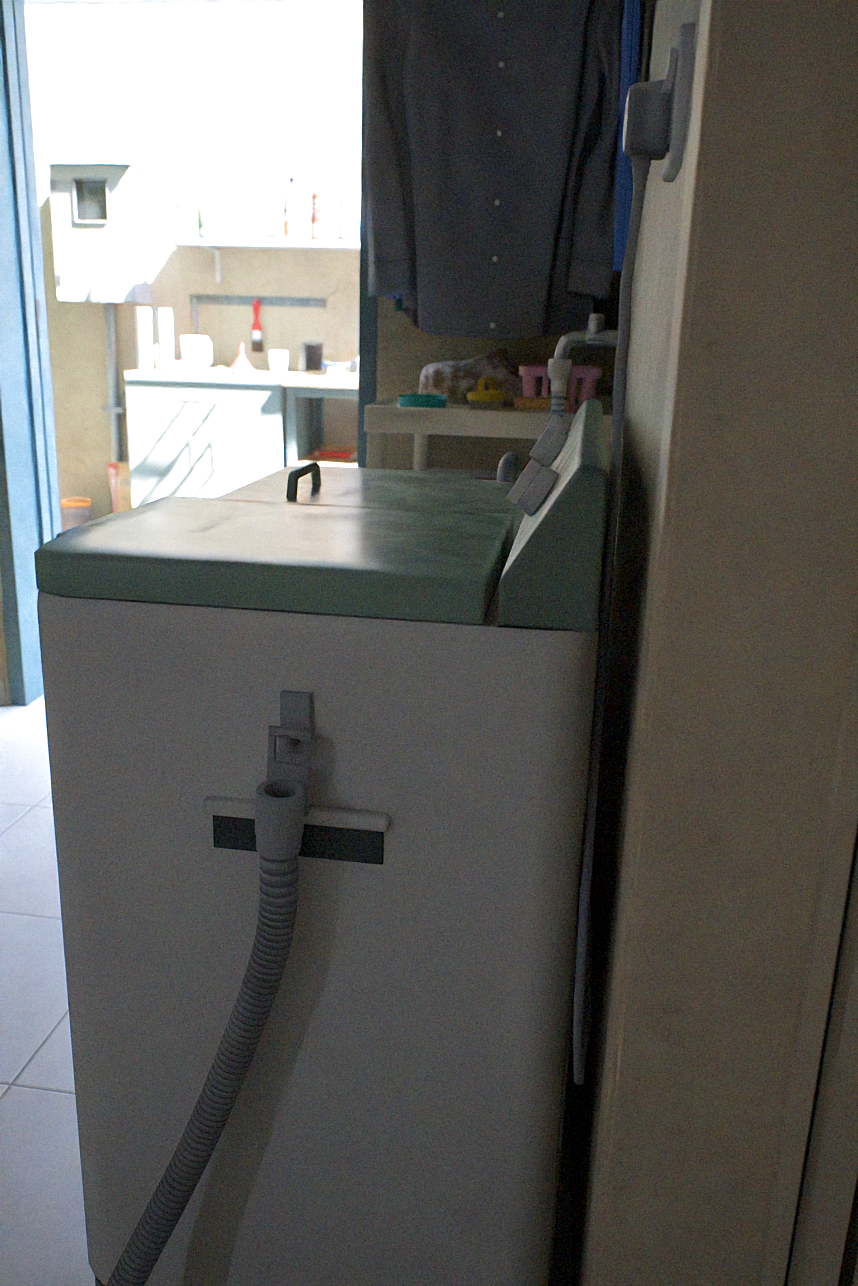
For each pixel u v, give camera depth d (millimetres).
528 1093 873
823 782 593
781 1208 660
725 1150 670
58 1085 1439
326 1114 910
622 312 782
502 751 790
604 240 1935
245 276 4579
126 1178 966
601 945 1038
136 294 4520
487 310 2003
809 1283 688
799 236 518
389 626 778
